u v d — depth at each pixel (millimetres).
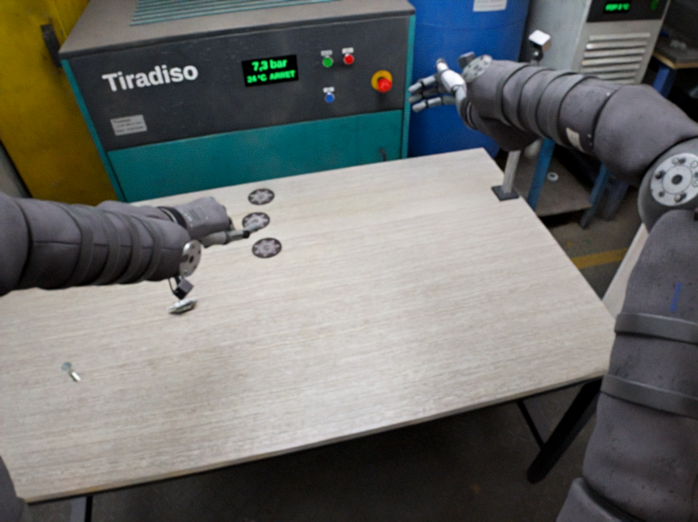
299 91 1382
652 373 329
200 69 1275
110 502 1437
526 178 2319
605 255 2139
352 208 1300
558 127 495
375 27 1298
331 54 1326
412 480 1475
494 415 1619
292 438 852
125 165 1422
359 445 1561
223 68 1288
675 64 1670
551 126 502
